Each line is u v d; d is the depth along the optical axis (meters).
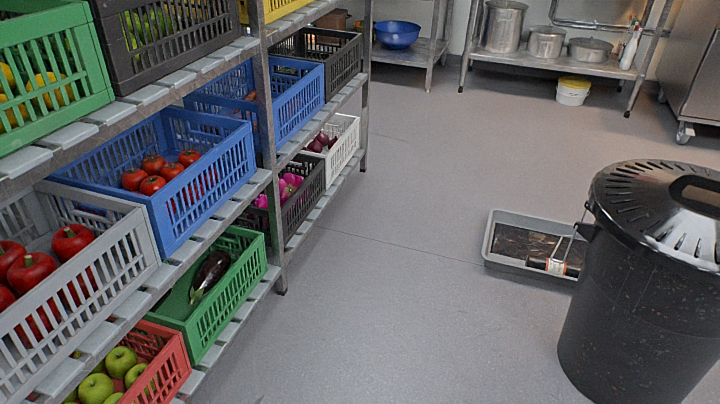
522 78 3.578
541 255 1.898
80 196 0.977
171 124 1.356
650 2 3.048
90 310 0.915
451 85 3.416
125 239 0.912
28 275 0.875
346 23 3.868
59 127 0.723
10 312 0.708
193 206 1.102
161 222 0.999
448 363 1.471
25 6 0.754
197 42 0.993
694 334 1.094
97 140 0.765
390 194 2.235
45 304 0.769
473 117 2.975
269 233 1.633
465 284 1.757
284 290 1.673
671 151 2.676
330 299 1.676
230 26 1.090
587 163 2.535
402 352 1.500
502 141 2.716
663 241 1.020
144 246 0.963
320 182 1.891
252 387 1.383
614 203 1.135
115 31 0.784
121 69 0.812
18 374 0.748
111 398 1.106
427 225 2.046
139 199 0.963
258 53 1.192
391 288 1.729
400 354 1.493
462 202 2.198
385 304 1.664
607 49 3.035
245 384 1.391
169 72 0.928
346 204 2.157
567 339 1.418
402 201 2.190
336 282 1.746
